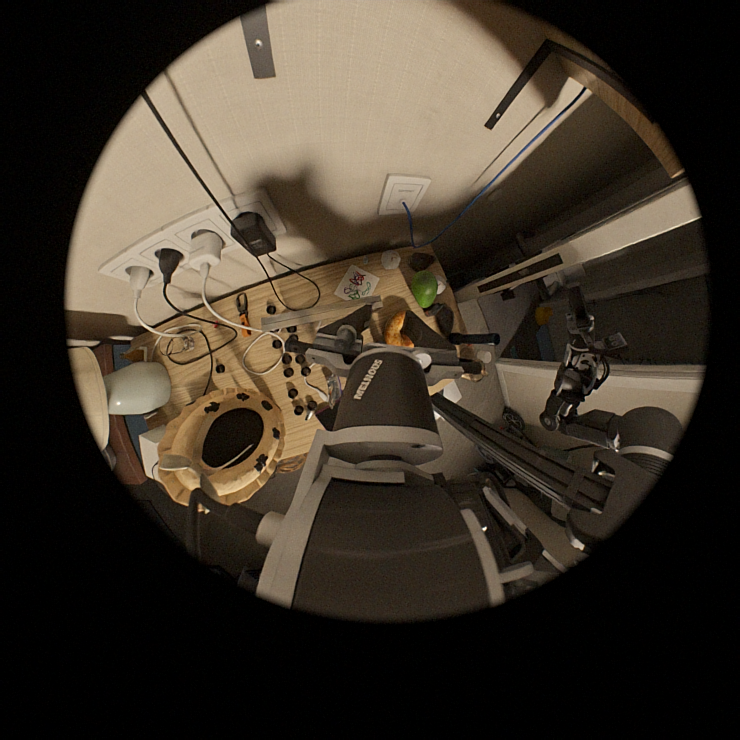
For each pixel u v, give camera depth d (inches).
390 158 5.71
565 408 7.75
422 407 2.24
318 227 8.77
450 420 15.91
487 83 2.39
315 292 12.07
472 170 7.54
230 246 6.01
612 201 10.78
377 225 11.14
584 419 5.91
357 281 13.29
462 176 8.00
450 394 26.33
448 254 26.52
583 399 6.90
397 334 11.83
